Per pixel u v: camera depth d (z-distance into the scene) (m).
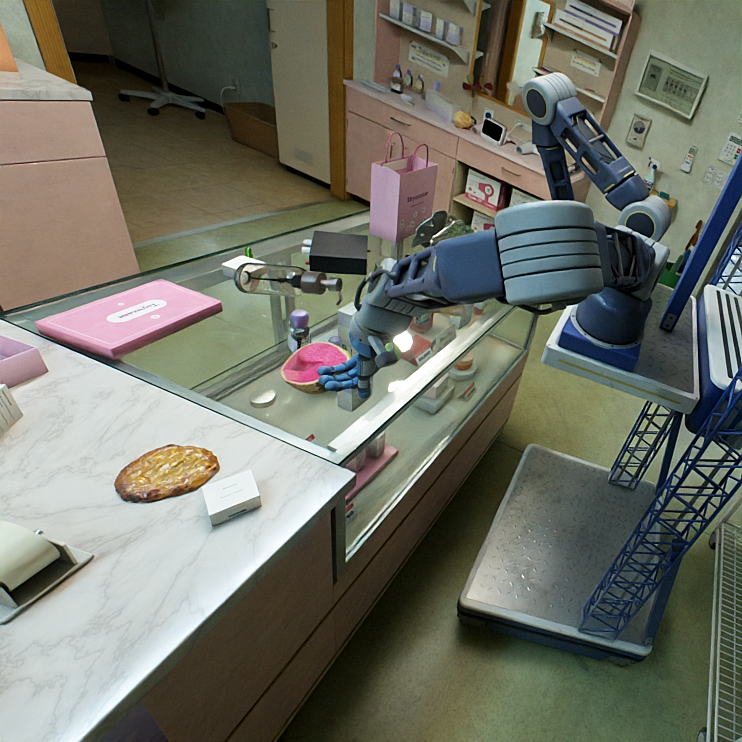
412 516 1.137
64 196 1.335
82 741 0.383
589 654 1.262
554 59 2.652
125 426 0.591
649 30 2.496
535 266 0.362
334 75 2.520
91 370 0.633
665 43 2.512
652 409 2.375
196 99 3.172
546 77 0.896
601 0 2.282
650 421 1.465
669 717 1.269
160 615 0.460
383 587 1.164
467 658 1.203
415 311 0.582
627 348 0.790
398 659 1.147
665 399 0.810
